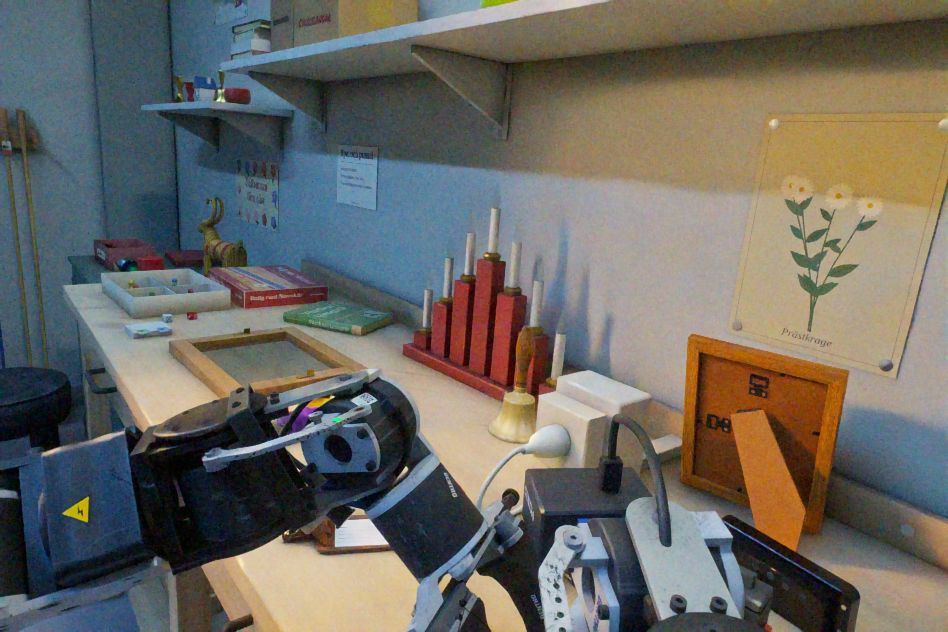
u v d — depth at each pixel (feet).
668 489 2.561
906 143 2.178
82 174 9.037
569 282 3.479
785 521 2.169
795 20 2.225
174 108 6.539
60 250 9.093
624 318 3.205
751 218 2.630
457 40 3.076
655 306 3.051
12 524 1.110
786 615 1.848
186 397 3.103
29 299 9.006
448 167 4.246
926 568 2.165
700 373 2.381
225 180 7.902
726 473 2.489
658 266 3.016
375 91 4.888
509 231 3.826
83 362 5.168
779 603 1.860
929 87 2.118
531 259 3.699
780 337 2.582
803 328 2.507
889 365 2.277
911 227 2.190
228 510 1.148
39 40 8.389
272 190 6.710
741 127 2.633
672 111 2.878
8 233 8.676
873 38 2.231
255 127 6.214
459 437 2.888
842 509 2.402
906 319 2.228
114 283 4.667
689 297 2.900
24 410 6.783
